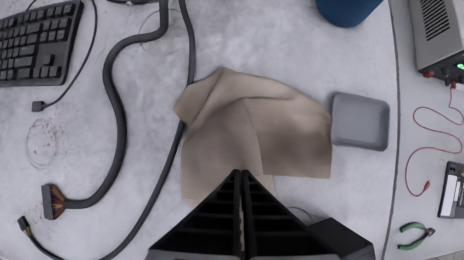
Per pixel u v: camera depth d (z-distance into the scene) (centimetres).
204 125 26.1
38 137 31.2
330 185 32.0
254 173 21.9
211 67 32.5
